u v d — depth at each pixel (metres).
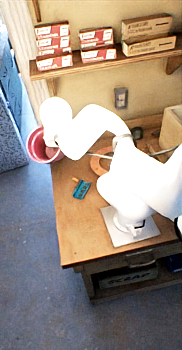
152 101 1.257
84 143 0.509
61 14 0.886
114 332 1.374
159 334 1.346
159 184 0.389
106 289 1.348
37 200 2.169
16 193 2.260
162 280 1.353
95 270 0.929
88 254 0.824
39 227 1.953
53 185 1.085
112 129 0.520
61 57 0.833
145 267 1.371
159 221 0.892
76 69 0.842
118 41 0.998
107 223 0.898
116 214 0.912
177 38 0.967
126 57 0.867
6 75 2.500
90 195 1.019
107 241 0.853
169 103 1.289
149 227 0.867
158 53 0.864
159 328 1.366
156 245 0.843
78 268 0.930
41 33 0.847
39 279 1.640
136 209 0.550
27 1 0.837
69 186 1.071
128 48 0.851
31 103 1.152
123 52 0.902
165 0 0.922
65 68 0.847
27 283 1.629
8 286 1.626
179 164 0.385
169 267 1.379
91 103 1.191
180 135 0.928
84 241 0.863
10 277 1.671
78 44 0.975
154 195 0.394
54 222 1.974
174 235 0.845
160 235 0.850
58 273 1.658
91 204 0.983
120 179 0.439
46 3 0.852
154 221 0.894
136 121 1.276
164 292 1.502
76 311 1.473
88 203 0.989
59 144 0.527
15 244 1.859
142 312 1.433
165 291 1.506
